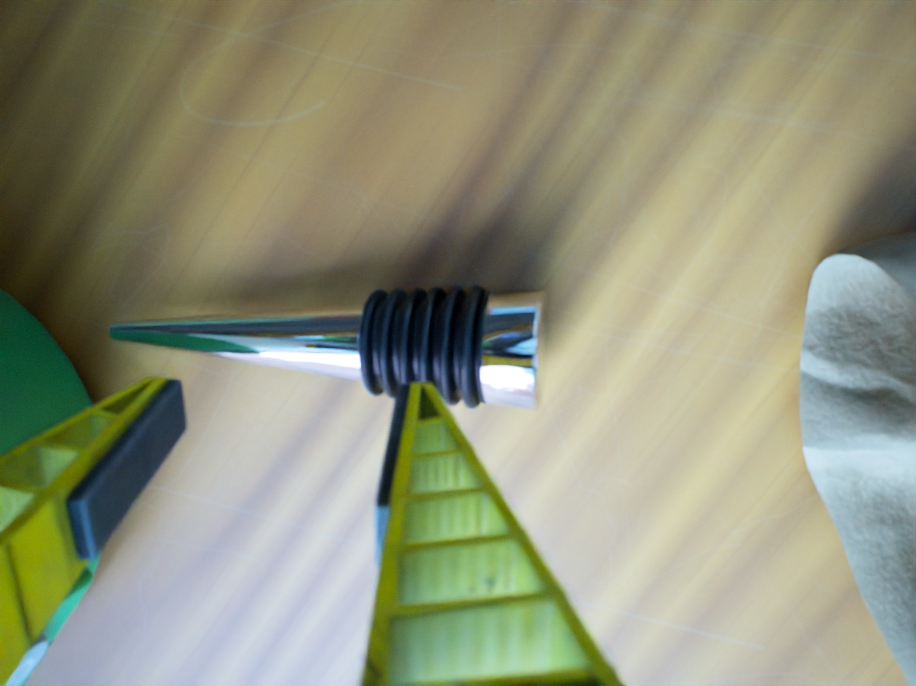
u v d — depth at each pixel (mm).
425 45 142
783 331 141
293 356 138
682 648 151
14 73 152
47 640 141
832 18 133
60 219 155
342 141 146
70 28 150
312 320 137
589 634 63
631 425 146
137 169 152
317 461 155
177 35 147
